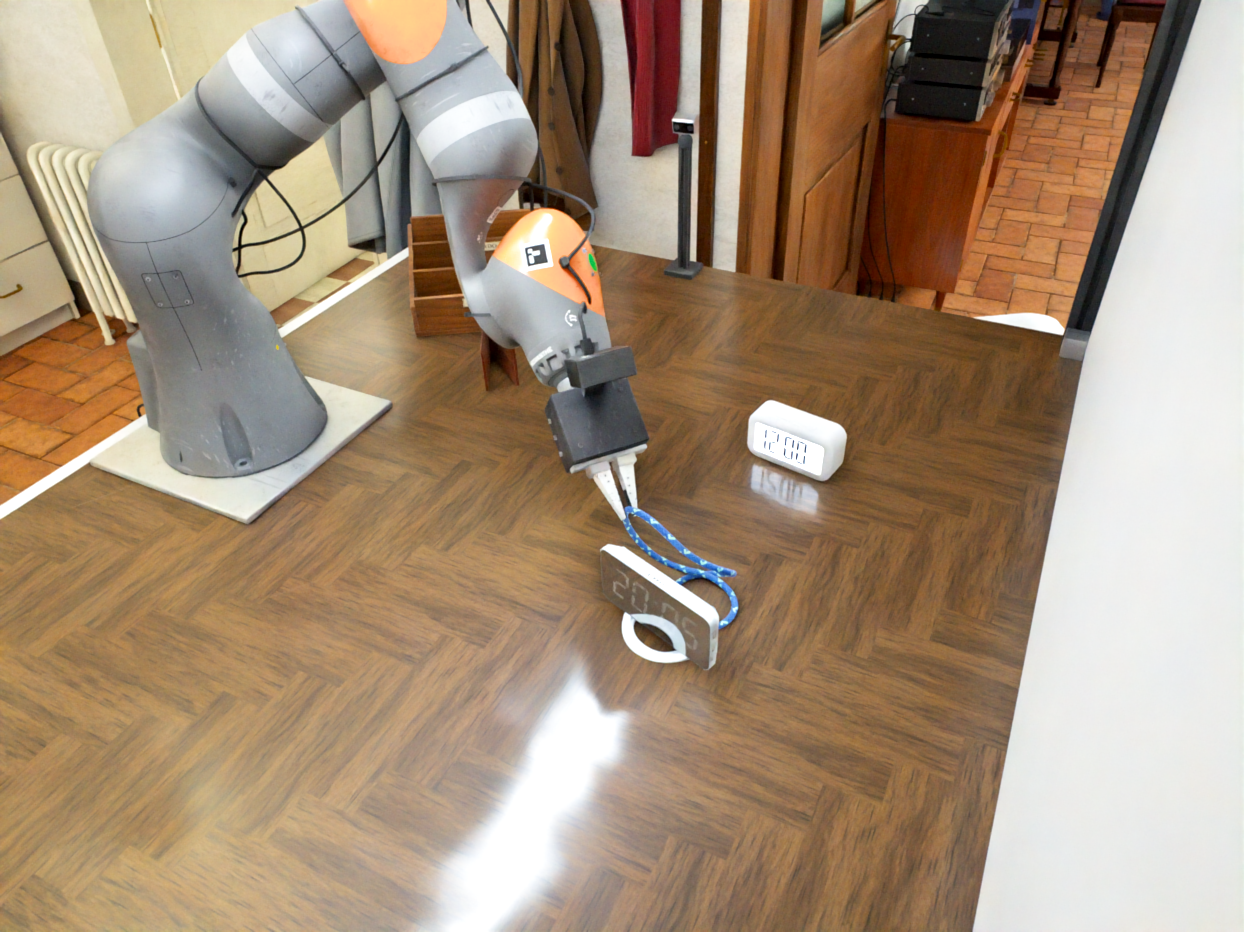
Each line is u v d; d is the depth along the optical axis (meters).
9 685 1.028
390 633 1.075
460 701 0.995
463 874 0.841
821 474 1.266
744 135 2.083
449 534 1.211
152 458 1.340
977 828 0.865
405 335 1.634
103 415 3.062
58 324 3.562
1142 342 0.771
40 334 3.506
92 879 0.846
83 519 1.252
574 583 1.133
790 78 2.184
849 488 1.267
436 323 1.617
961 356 1.535
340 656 1.049
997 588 1.110
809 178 2.457
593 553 1.175
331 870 0.847
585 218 2.291
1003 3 3.035
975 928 0.776
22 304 3.375
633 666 1.028
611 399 1.062
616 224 2.383
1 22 2.927
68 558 1.191
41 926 0.813
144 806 0.904
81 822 0.892
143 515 1.256
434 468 1.325
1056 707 0.662
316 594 1.129
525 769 0.926
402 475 1.313
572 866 0.844
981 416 1.396
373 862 0.852
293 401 1.330
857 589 1.114
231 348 1.228
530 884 0.832
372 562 1.172
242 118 1.076
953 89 2.994
